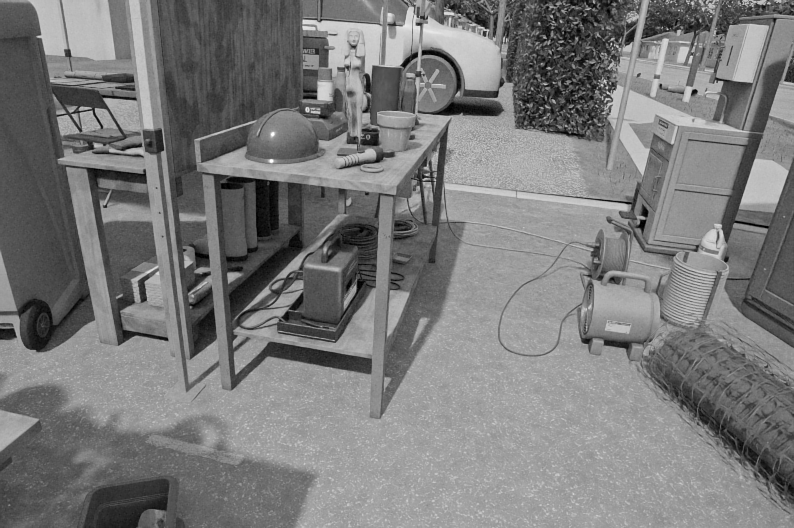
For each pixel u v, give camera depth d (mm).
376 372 1760
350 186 1512
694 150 3237
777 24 2894
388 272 1606
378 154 1702
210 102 1972
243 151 1753
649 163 3723
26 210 2011
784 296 2486
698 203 3352
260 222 2837
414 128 2388
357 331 1915
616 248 2809
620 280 2829
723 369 1817
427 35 6367
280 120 1626
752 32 2963
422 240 2798
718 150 3208
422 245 2732
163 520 1266
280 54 2516
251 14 2183
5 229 1871
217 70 1988
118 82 4346
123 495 1317
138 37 1408
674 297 2547
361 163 1698
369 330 1927
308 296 1887
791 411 1608
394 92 2331
